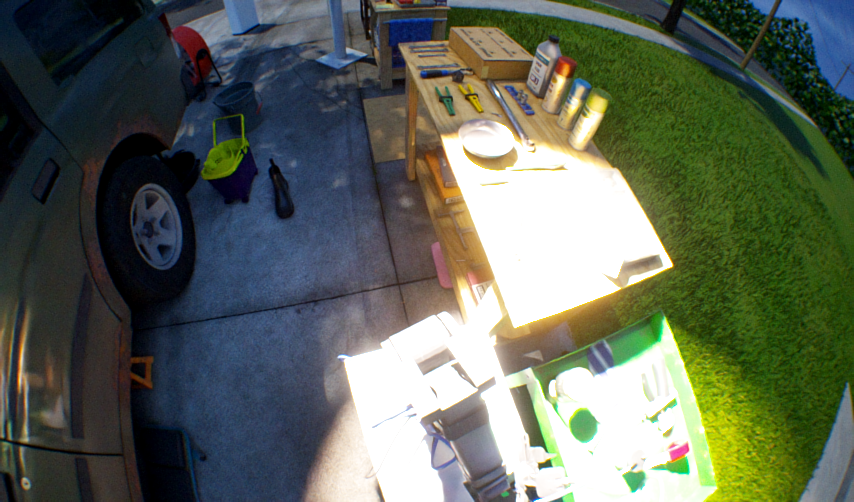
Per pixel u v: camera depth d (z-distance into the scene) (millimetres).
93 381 448
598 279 616
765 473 787
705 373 1206
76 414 325
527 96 895
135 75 753
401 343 319
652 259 657
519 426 593
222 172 1322
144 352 1056
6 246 202
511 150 802
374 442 556
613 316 1376
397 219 1596
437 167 1473
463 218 1385
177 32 1601
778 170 2740
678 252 1619
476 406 284
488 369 281
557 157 808
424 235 1558
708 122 2856
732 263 1622
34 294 289
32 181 299
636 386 668
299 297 1332
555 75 818
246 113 1788
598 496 516
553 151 820
